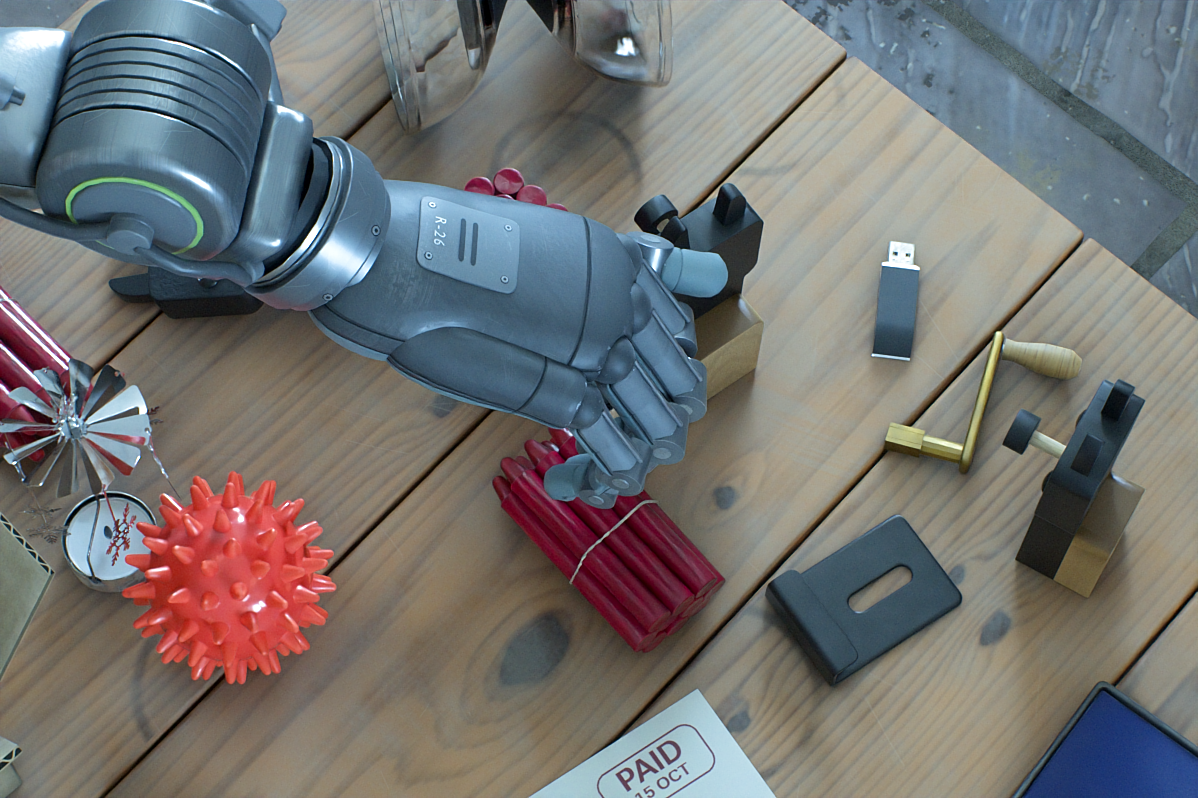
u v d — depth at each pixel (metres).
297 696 1.222
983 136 2.204
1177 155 2.201
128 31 0.985
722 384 1.278
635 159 1.331
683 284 1.148
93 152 0.962
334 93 1.341
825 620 1.222
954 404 1.285
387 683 1.226
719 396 1.284
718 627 1.241
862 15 2.245
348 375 1.283
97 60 0.983
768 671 1.232
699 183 1.327
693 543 1.255
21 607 1.099
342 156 1.033
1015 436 1.185
